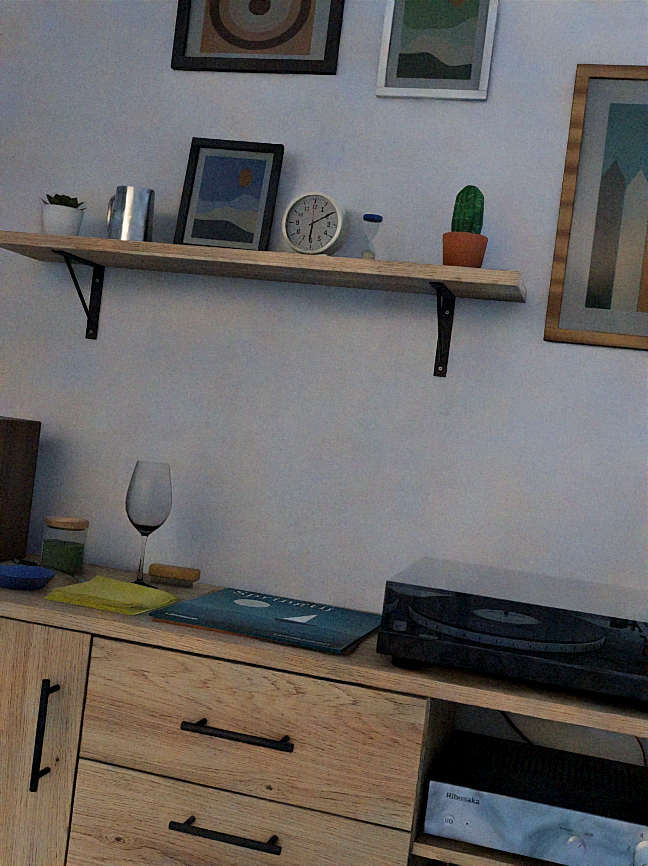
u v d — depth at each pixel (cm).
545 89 184.1
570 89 182.9
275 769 145.7
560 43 183.5
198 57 199.8
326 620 167.7
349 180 193.1
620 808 142.0
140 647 151.5
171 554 200.8
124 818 151.6
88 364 206.3
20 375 210.2
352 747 142.9
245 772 146.9
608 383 180.2
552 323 181.3
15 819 156.2
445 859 141.7
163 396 201.9
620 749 178.4
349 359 192.3
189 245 179.7
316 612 173.5
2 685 157.3
